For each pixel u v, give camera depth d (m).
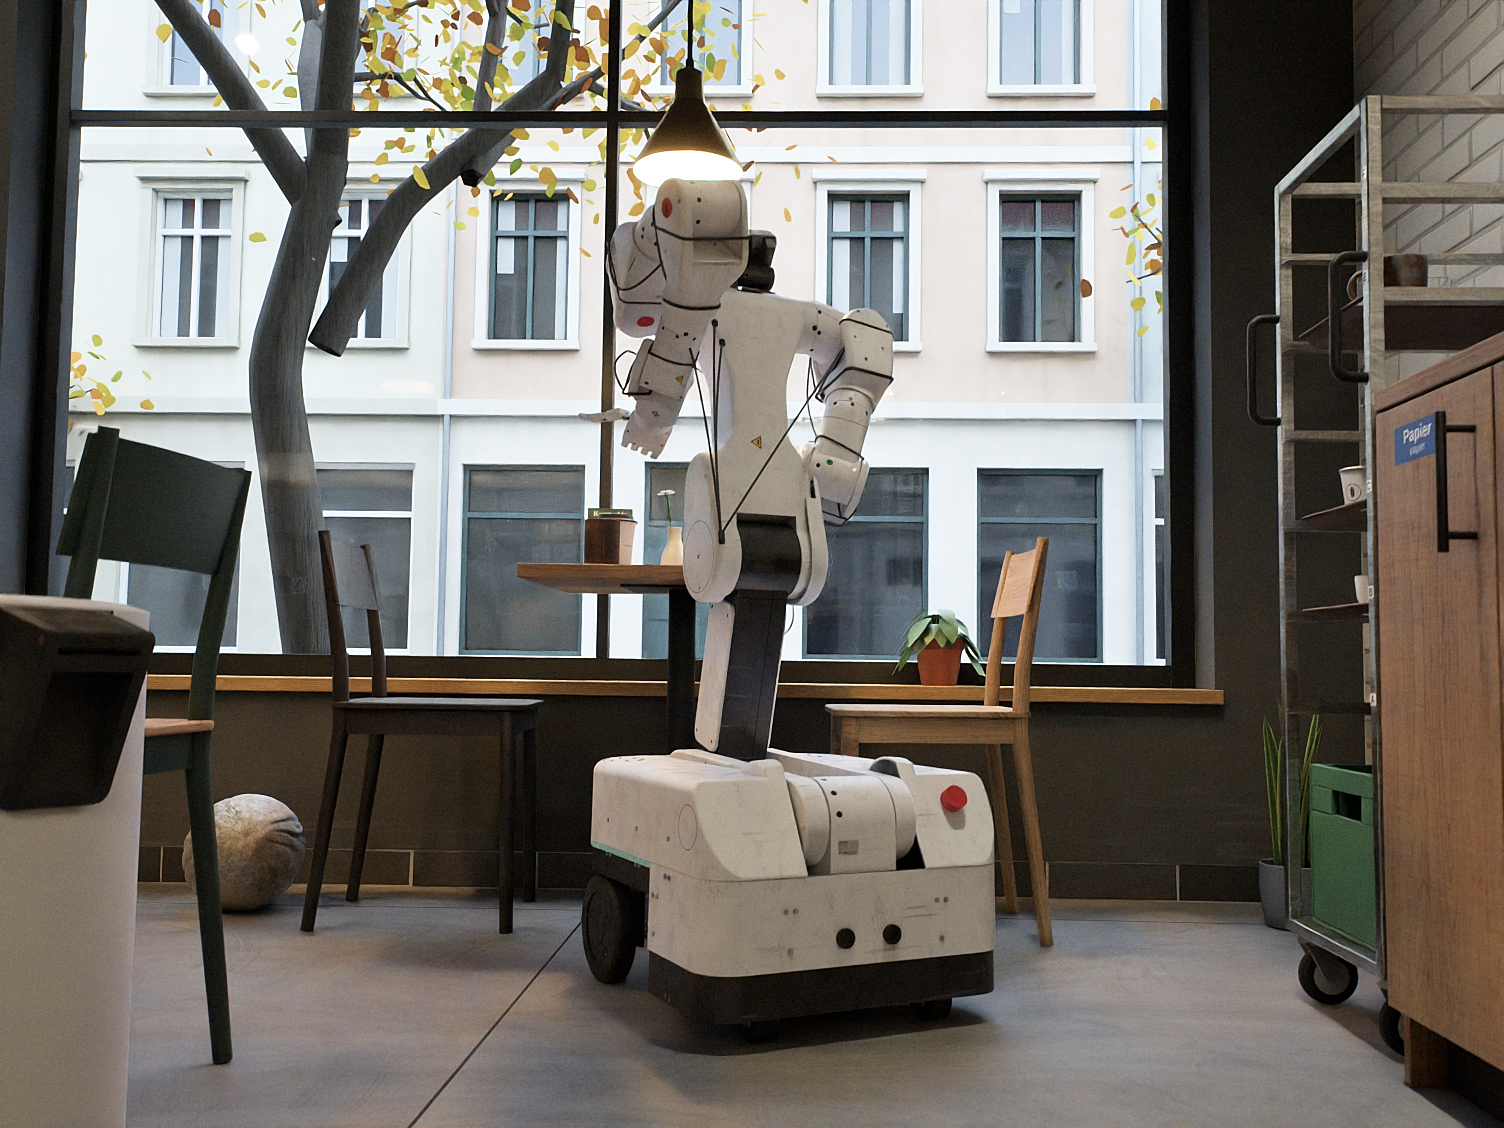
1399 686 1.775
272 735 3.260
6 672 1.126
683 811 1.956
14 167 3.399
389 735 3.250
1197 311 3.365
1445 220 2.816
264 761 3.256
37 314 3.505
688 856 1.930
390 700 2.840
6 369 3.371
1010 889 2.972
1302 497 3.217
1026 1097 1.709
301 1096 1.678
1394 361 3.041
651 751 3.226
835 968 1.945
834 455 2.394
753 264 2.476
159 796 3.258
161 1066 1.795
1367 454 1.953
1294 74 3.290
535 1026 2.009
